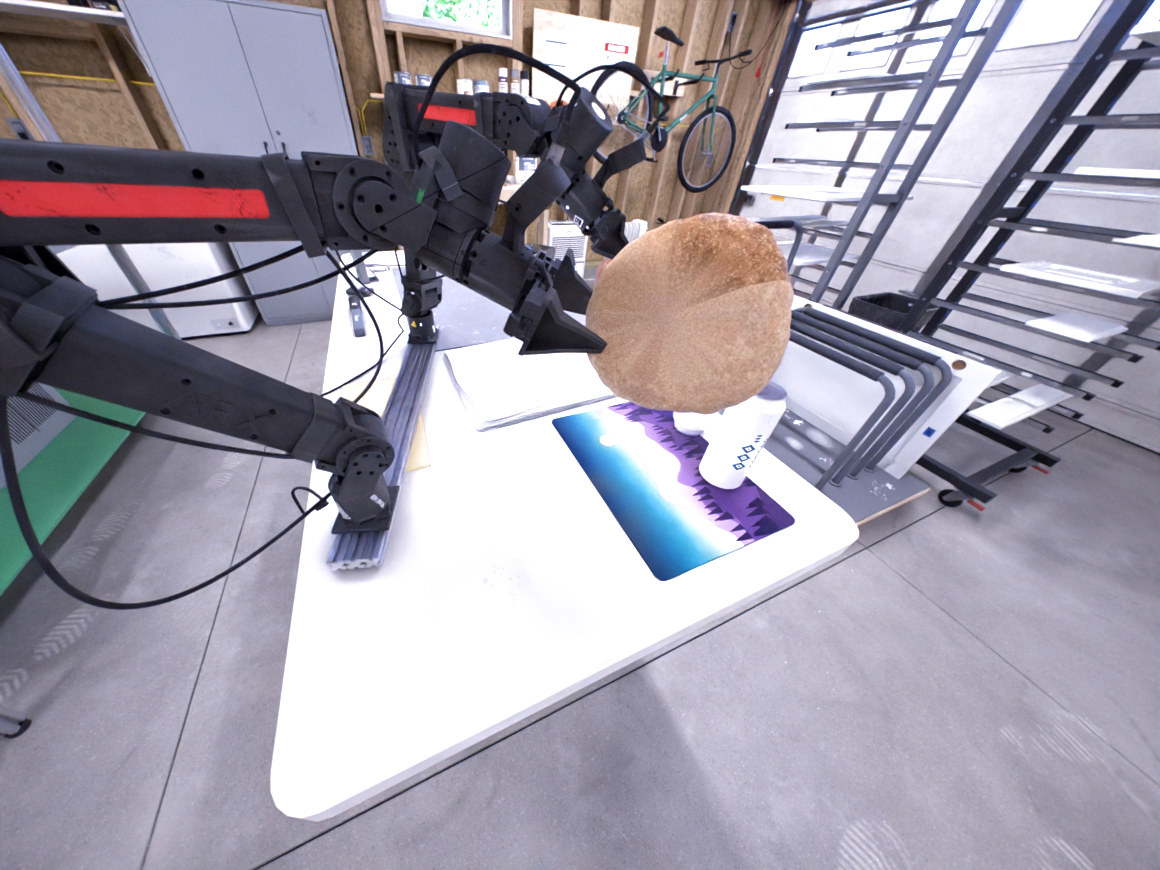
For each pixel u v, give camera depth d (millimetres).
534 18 2518
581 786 804
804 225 1949
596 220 494
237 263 2533
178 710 881
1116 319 1867
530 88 2859
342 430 362
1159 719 945
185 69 1809
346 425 359
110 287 2097
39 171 187
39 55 1955
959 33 1317
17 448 1173
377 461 386
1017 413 1338
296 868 699
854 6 2564
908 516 1454
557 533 479
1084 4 1780
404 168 599
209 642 1000
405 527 477
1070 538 1399
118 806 753
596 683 959
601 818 767
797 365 1691
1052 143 1939
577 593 415
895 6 2359
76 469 1184
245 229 241
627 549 464
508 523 488
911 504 1506
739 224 263
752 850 740
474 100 493
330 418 351
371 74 2477
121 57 2047
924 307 1545
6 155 180
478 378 739
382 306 1093
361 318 957
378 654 359
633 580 431
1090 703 967
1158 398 1806
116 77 2010
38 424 1252
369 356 842
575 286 380
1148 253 1756
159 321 1619
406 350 873
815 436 1625
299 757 297
